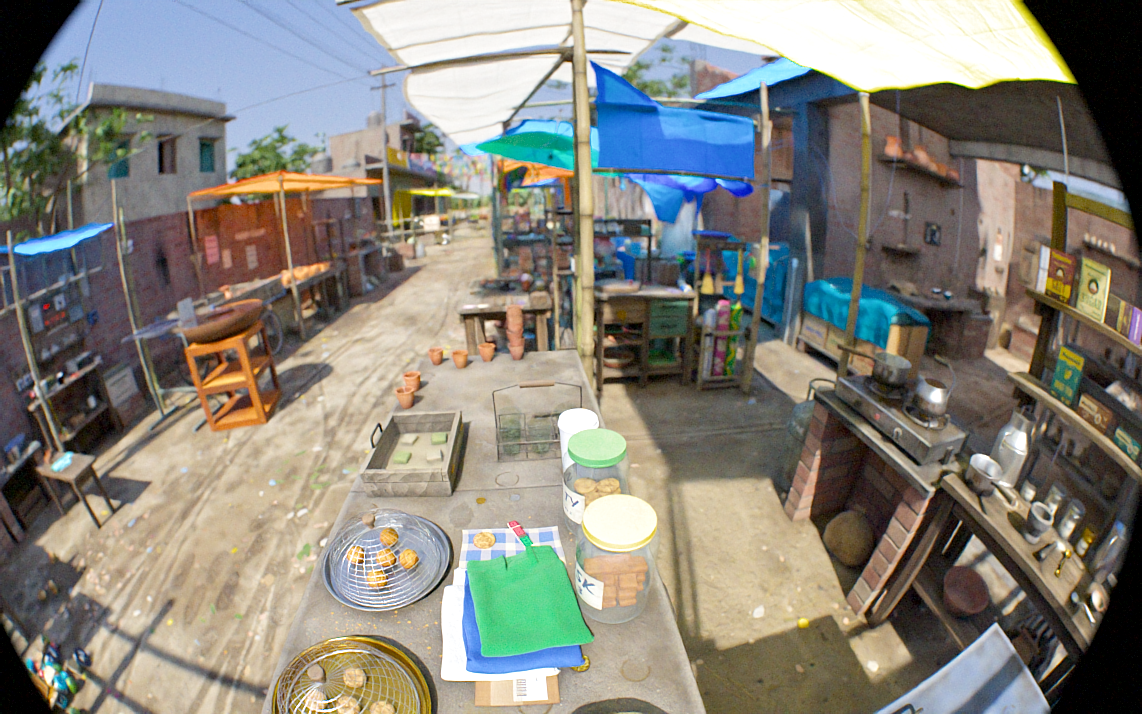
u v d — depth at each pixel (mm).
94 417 2326
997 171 3308
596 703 488
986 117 1939
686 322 3229
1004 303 3791
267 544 1786
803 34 964
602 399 3281
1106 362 762
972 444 2164
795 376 3535
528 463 1082
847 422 1448
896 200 3580
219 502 2041
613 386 3490
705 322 3214
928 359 3827
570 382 1535
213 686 955
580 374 1598
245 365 2778
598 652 575
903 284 3630
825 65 1169
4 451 1162
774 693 1057
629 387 3462
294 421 3035
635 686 510
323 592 666
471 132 4878
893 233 3751
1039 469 1635
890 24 590
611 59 2392
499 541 823
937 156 3310
